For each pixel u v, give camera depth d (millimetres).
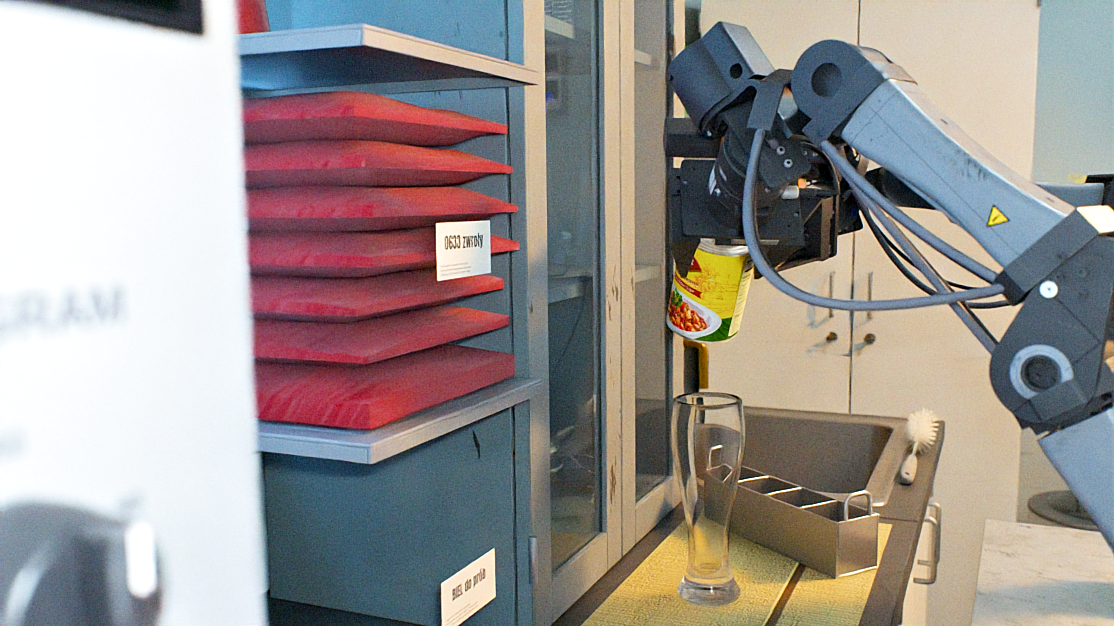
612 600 1157
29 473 202
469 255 836
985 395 2448
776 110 755
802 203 1044
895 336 2516
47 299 203
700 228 862
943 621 2548
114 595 183
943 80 2406
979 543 2492
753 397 2678
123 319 221
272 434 747
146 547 187
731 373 2694
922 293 2479
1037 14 2313
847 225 1153
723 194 823
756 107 762
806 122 785
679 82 811
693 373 2867
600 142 1185
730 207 831
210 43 243
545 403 1054
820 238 1050
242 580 260
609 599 1160
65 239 207
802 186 1082
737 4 2579
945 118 712
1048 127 2733
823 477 2081
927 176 685
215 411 249
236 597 258
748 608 1131
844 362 2573
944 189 678
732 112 784
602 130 1182
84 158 211
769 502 1310
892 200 1124
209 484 248
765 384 2661
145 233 226
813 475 2089
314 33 697
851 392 2574
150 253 228
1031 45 2324
